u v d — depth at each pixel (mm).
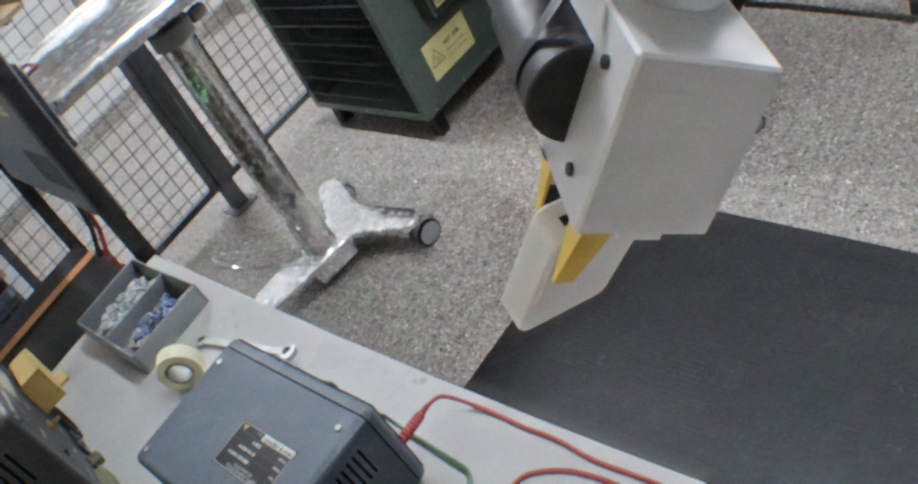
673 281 1794
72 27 1813
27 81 1333
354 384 825
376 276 2217
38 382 857
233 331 963
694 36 293
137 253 1312
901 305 1498
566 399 1696
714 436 1494
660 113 296
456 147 2479
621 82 290
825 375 1475
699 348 1646
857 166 1793
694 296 1741
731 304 1686
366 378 825
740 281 1716
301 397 678
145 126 3596
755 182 1897
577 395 1692
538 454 684
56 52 1721
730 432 1485
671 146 309
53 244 3194
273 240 2533
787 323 1594
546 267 437
